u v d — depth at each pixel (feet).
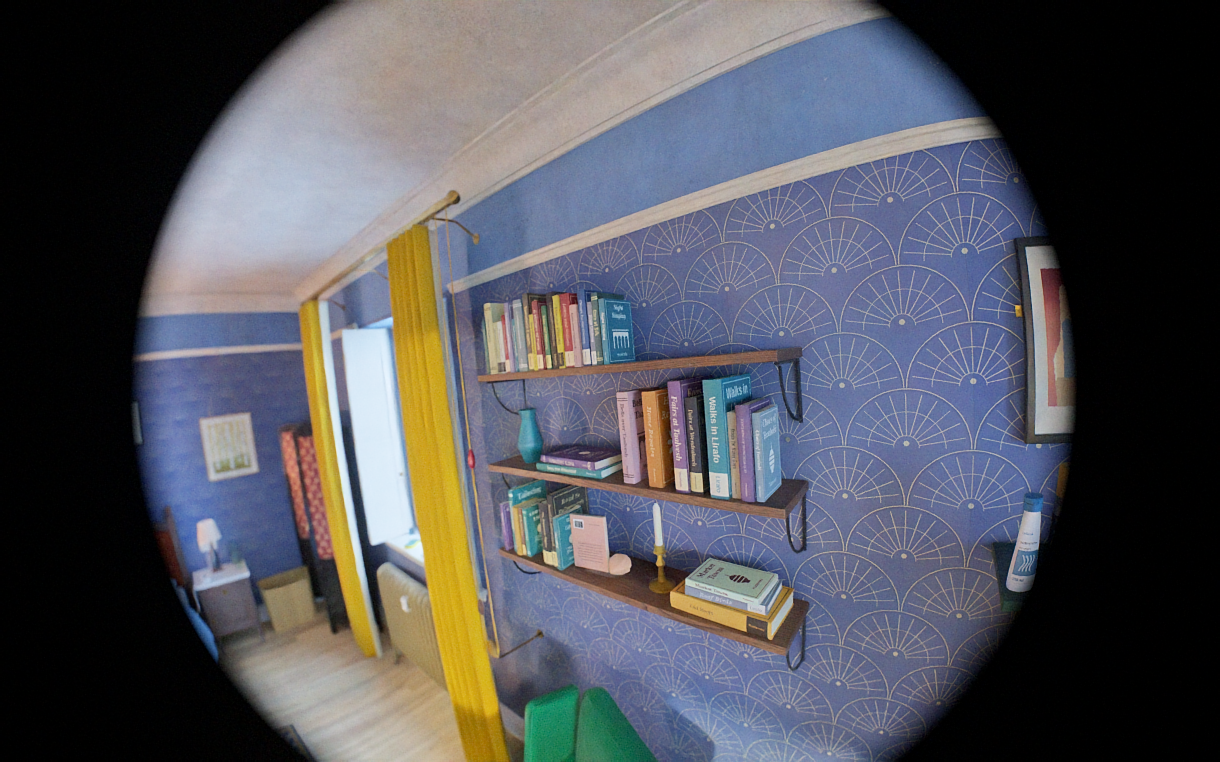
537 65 3.640
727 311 3.546
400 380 5.566
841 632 3.168
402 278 5.224
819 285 3.049
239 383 10.268
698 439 3.176
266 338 10.826
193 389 9.356
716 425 3.020
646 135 3.847
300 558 11.260
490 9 2.869
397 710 7.272
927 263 2.568
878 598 2.968
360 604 8.794
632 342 3.923
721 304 3.573
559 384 4.988
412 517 9.762
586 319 3.794
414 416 5.495
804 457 3.262
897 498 2.842
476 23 3.000
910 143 2.478
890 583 2.906
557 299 3.970
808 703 3.383
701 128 3.488
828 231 2.957
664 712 4.490
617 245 4.211
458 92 3.890
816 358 3.126
